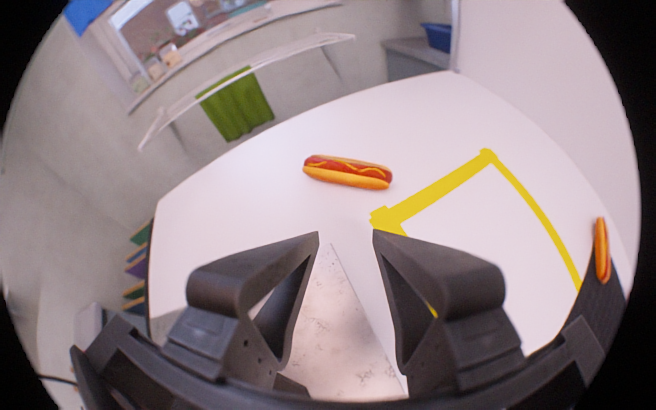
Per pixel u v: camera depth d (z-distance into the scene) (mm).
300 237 94
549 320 98
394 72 867
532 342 99
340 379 159
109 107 472
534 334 103
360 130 361
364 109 398
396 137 329
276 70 772
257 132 1020
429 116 341
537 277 138
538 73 164
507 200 209
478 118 307
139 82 514
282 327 66
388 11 607
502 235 189
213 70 648
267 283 54
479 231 205
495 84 323
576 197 142
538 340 95
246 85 550
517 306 136
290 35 643
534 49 130
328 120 404
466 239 207
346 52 790
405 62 734
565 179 168
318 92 950
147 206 1032
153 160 833
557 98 147
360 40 744
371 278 221
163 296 279
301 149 372
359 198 282
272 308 74
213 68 640
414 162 290
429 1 536
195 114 776
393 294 71
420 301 66
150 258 341
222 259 57
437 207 242
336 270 228
